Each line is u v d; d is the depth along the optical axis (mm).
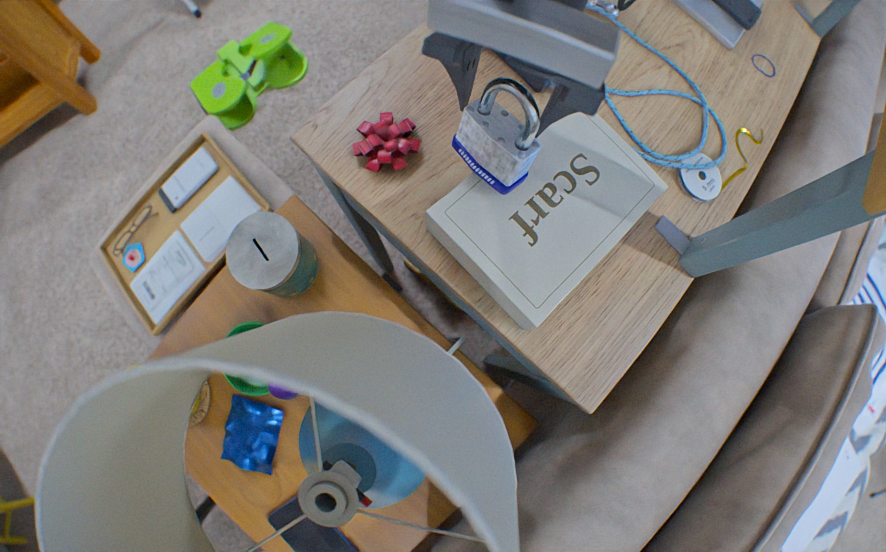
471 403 240
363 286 575
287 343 176
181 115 1279
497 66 489
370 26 1340
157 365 125
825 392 341
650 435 392
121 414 179
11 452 1059
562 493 401
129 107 1286
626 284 450
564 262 391
